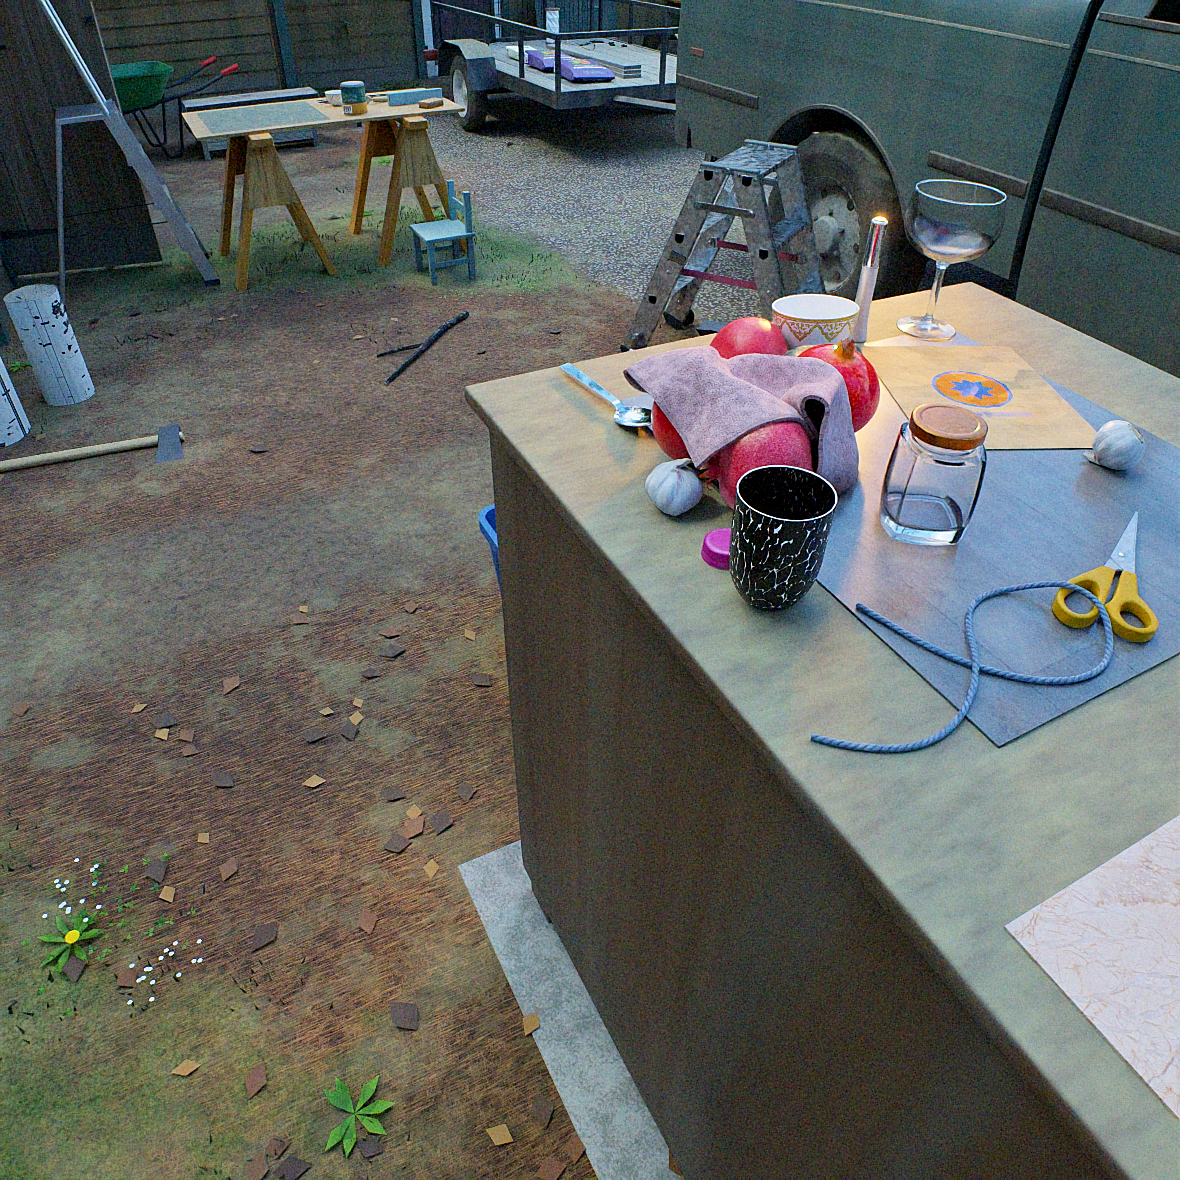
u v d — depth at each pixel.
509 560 1.057
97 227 4.043
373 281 4.020
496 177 5.454
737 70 3.492
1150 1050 0.407
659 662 0.731
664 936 0.936
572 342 3.492
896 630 0.640
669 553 0.719
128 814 1.728
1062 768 0.547
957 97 2.610
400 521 2.523
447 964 1.497
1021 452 0.847
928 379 0.966
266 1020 1.415
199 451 2.827
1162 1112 0.387
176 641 2.124
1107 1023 0.418
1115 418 0.906
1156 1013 0.421
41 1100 1.303
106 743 1.870
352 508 2.574
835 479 0.755
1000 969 0.444
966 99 2.584
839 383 0.752
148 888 1.600
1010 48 2.407
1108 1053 0.409
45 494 2.630
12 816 1.717
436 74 8.430
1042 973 0.441
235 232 4.609
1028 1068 0.410
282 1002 1.435
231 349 3.441
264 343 3.484
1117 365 1.015
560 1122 1.301
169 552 2.403
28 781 1.786
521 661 1.146
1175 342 2.260
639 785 0.867
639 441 0.860
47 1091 1.314
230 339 3.517
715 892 0.766
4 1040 1.373
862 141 3.098
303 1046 1.383
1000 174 2.558
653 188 5.274
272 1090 1.329
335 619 2.192
